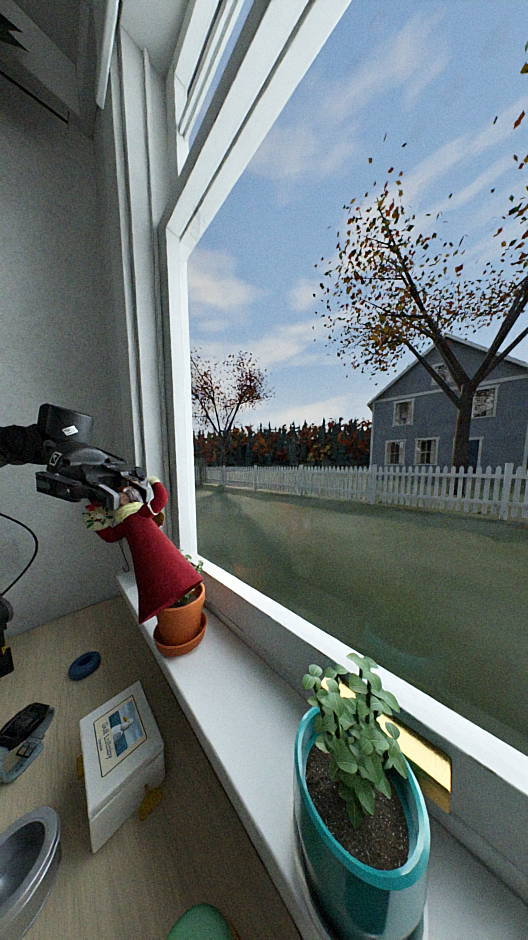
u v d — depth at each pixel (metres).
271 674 0.285
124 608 0.650
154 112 0.444
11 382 0.530
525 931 0.128
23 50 0.490
